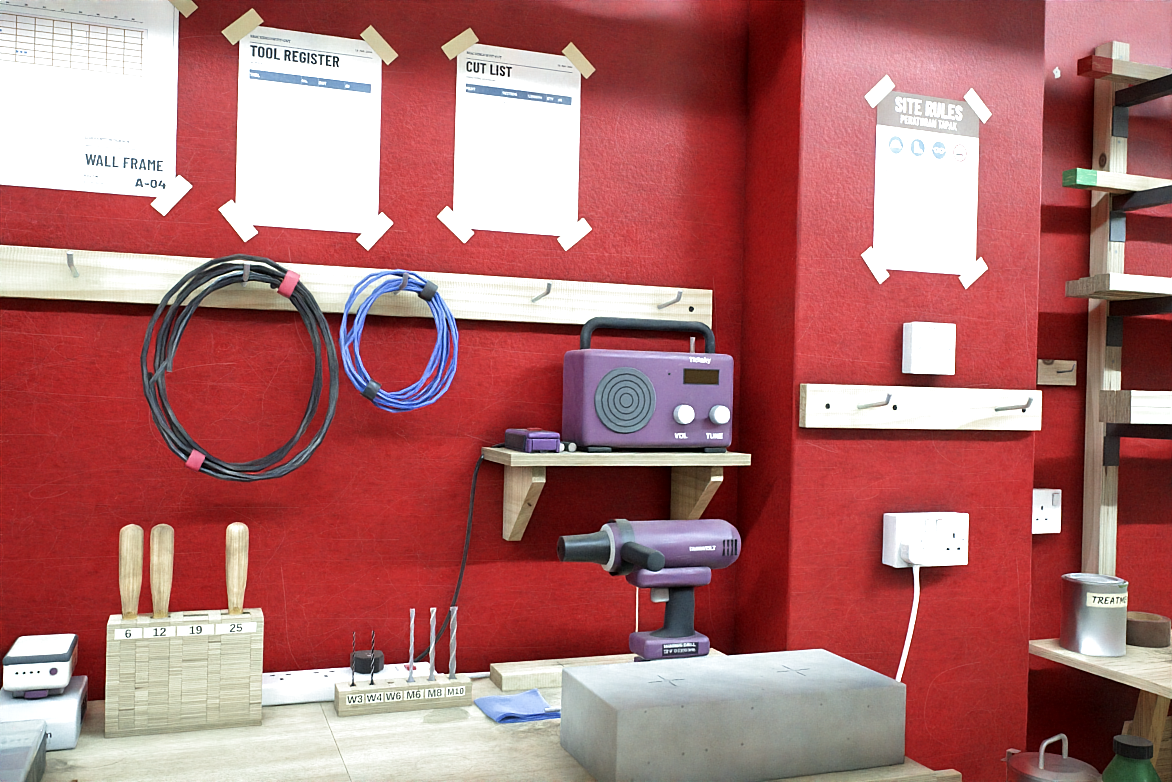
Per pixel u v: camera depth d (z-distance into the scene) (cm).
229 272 151.6
